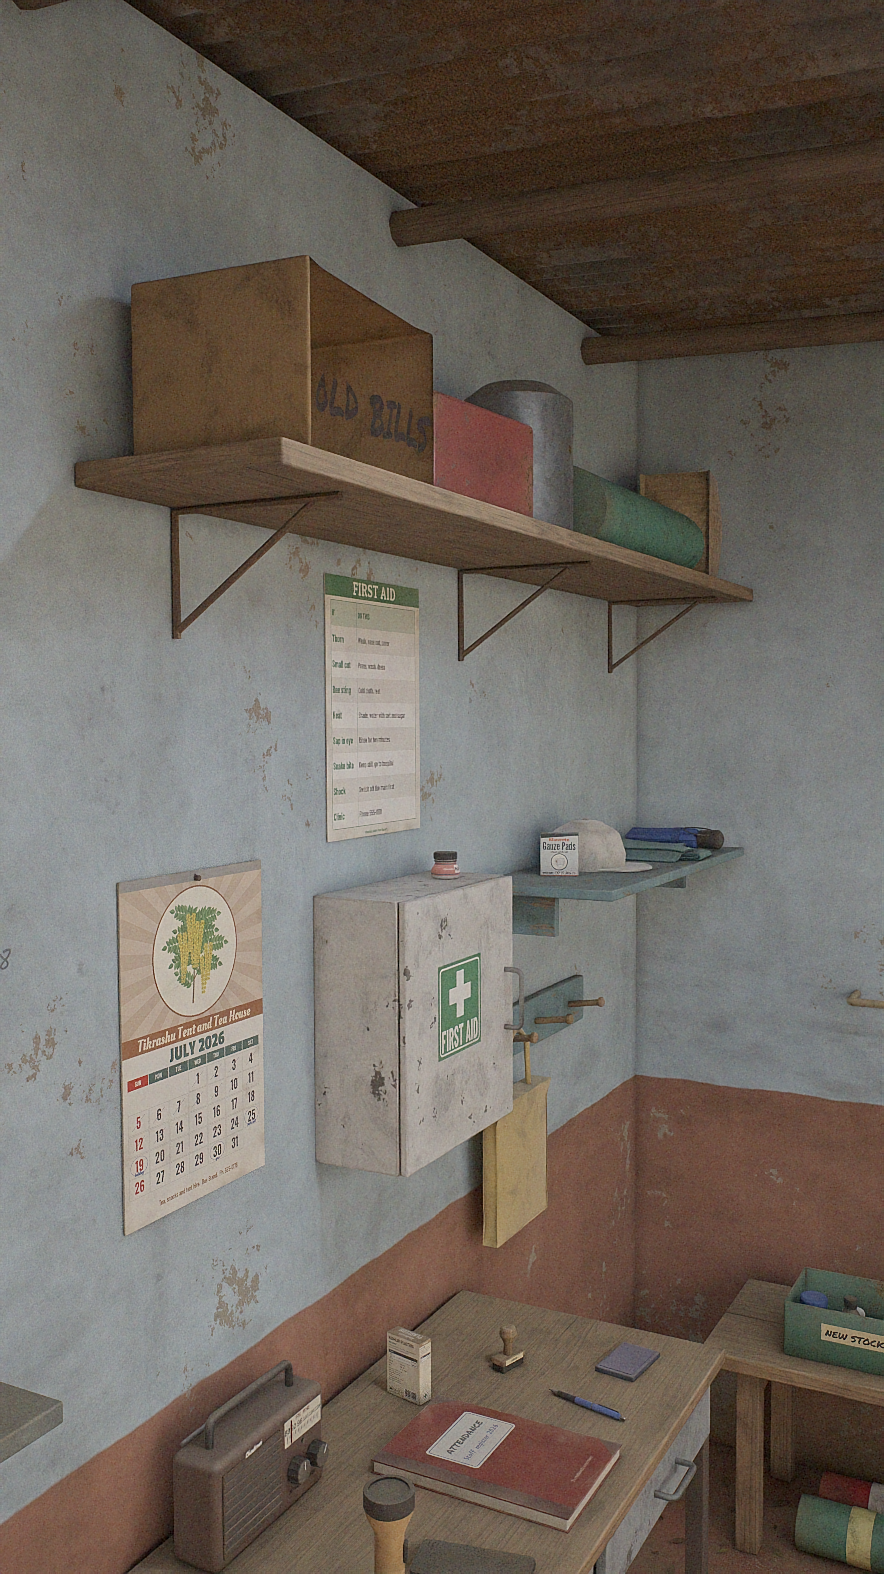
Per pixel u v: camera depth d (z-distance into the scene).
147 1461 1.720
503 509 1.917
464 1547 1.705
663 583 2.719
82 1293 1.606
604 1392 2.112
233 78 1.818
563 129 1.981
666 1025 3.329
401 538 2.020
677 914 3.300
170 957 1.732
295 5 1.659
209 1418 1.697
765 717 3.171
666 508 2.824
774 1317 3.030
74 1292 1.594
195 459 1.478
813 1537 2.843
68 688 1.563
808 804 3.133
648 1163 3.371
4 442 1.468
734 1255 3.276
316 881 2.044
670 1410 2.056
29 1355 1.531
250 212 1.858
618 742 3.212
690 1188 3.321
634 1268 3.399
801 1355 2.835
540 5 1.612
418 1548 1.718
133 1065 1.673
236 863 1.858
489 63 1.783
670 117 1.910
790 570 3.125
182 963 1.754
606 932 3.167
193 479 1.515
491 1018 2.227
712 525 3.025
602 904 3.140
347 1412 2.055
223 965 1.833
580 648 2.982
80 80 1.559
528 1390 2.120
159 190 1.687
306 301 1.489
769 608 3.153
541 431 2.210
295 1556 1.702
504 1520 1.777
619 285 2.736
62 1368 1.579
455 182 2.227
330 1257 2.104
